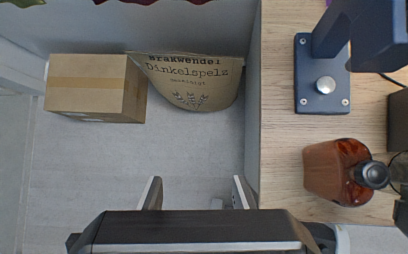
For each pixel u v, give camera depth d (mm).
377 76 493
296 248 105
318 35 449
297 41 492
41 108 1391
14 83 1168
